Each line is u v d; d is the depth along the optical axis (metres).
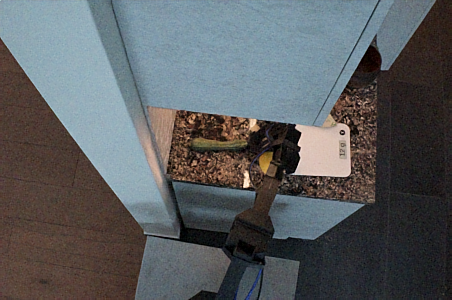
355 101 1.585
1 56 2.611
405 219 2.379
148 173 1.239
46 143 2.461
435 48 2.687
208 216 2.004
